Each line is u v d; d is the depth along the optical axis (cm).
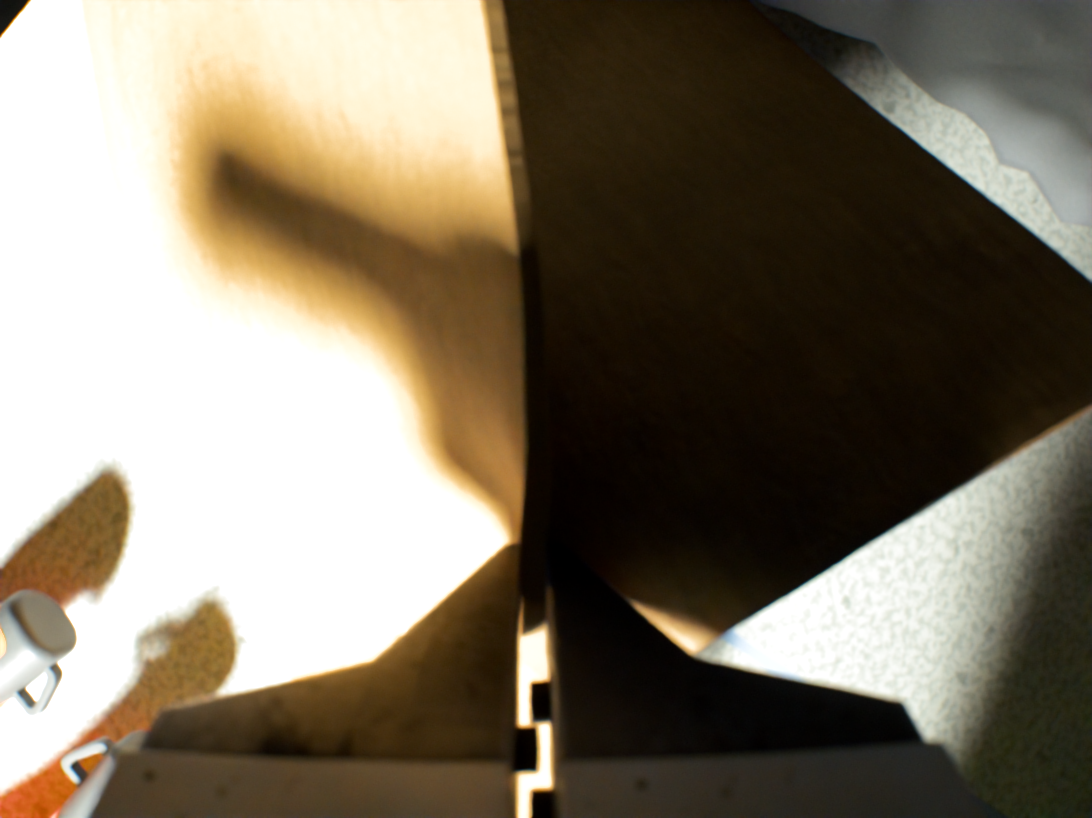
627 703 7.9
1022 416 11.2
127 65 13.4
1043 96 16.1
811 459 11.4
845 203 14.2
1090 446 19.6
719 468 11.7
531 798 9.2
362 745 7.3
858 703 7.8
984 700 18.9
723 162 15.1
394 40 9.9
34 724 18.9
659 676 8.5
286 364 13.6
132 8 12.8
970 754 18.7
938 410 11.3
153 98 13.2
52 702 19.0
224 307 13.9
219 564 19.4
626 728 7.5
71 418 19.8
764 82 17.1
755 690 8.1
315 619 16.0
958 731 18.8
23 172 20.7
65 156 20.7
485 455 12.1
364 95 10.5
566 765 6.8
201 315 14.3
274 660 19.1
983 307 12.4
